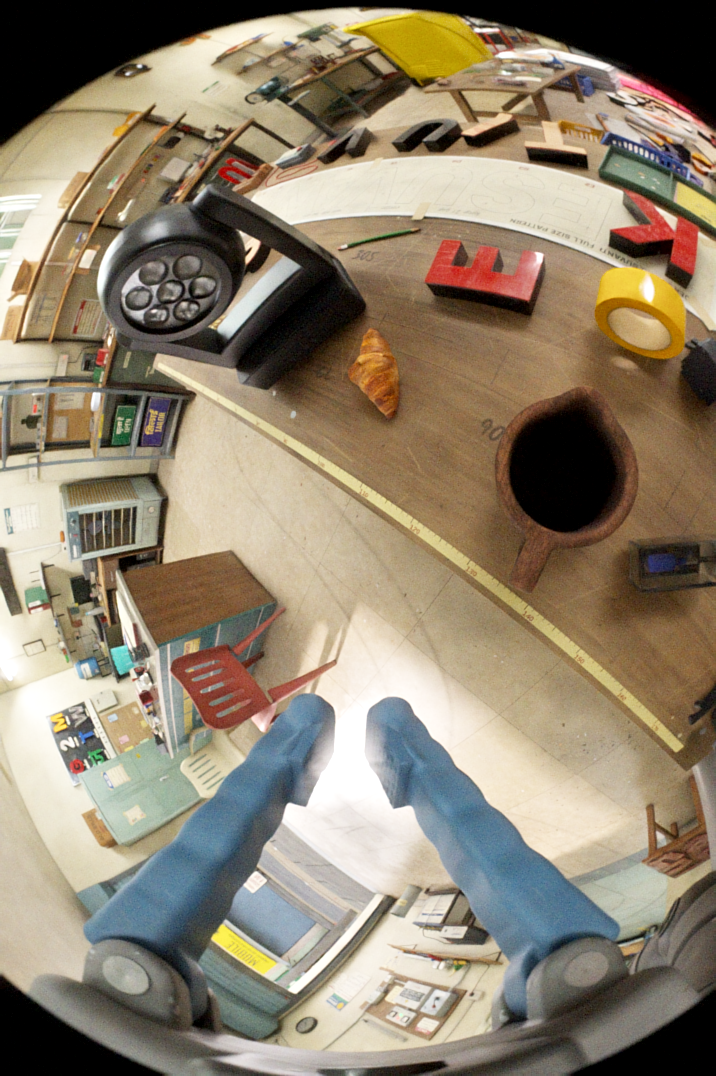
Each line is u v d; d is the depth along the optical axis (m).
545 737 1.098
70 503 1.718
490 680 1.213
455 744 1.367
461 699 1.306
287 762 0.082
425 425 0.385
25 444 1.281
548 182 0.139
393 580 1.385
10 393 0.774
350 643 1.601
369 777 1.783
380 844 1.966
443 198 0.244
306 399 0.481
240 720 1.166
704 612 0.217
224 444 1.896
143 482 2.486
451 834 0.056
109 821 1.476
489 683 1.218
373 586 1.450
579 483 0.288
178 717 1.683
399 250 0.324
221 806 0.057
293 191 0.368
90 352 1.365
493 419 0.335
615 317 0.191
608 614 0.299
